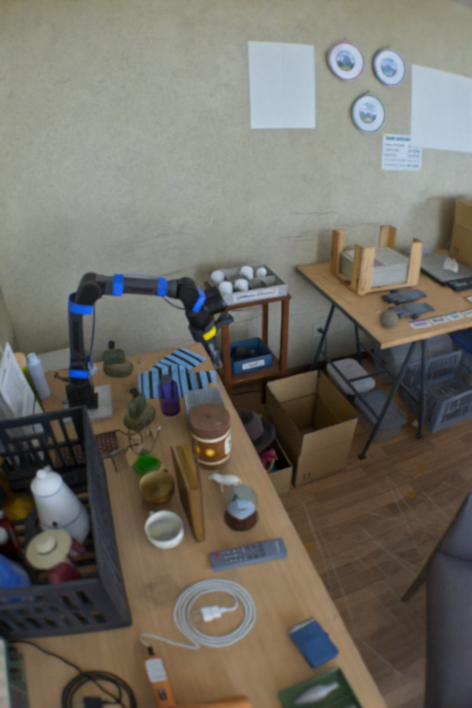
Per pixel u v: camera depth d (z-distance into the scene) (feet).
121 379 4.873
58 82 4.954
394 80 6.149
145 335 7.452
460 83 6.451
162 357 5.220
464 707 2.180
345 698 1.894
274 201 6.859
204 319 4.185
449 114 6.766
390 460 6.713
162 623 2.475
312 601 2.572
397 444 7.006
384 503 5.981
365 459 6.792
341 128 6.468
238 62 5.498
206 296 4.085
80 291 3.678
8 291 6.307
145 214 6.380
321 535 5.624
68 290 6.625
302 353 8.679
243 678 2.108
